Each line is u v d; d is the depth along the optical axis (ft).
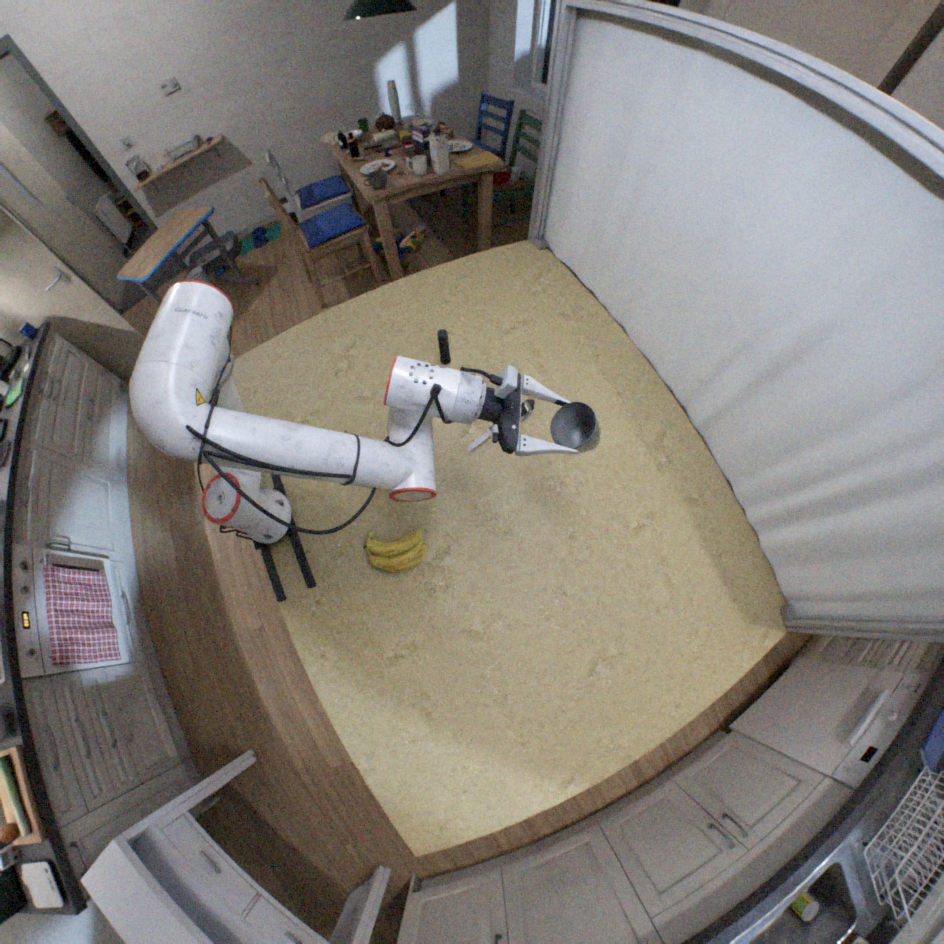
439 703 2.403
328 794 3.999
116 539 4.701
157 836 1.844
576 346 3.363
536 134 6.429
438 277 3.699
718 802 2.626
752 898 1.266
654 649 2.474
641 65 1.344
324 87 5.338
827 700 2.812
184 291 1.103
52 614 2.644
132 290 7.946
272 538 2.655
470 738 2.304
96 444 4.842
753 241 1.583
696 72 1.105
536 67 5.540
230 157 5.829
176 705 4.340
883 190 0.717
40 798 1.408
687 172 1.689
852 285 1.109
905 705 1.797
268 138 5.923
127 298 7.831
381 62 5.253
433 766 2.223
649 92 1.457
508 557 2.756
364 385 3.260
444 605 2.650
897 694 1.985
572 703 2.372
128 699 3.384
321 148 6.935
